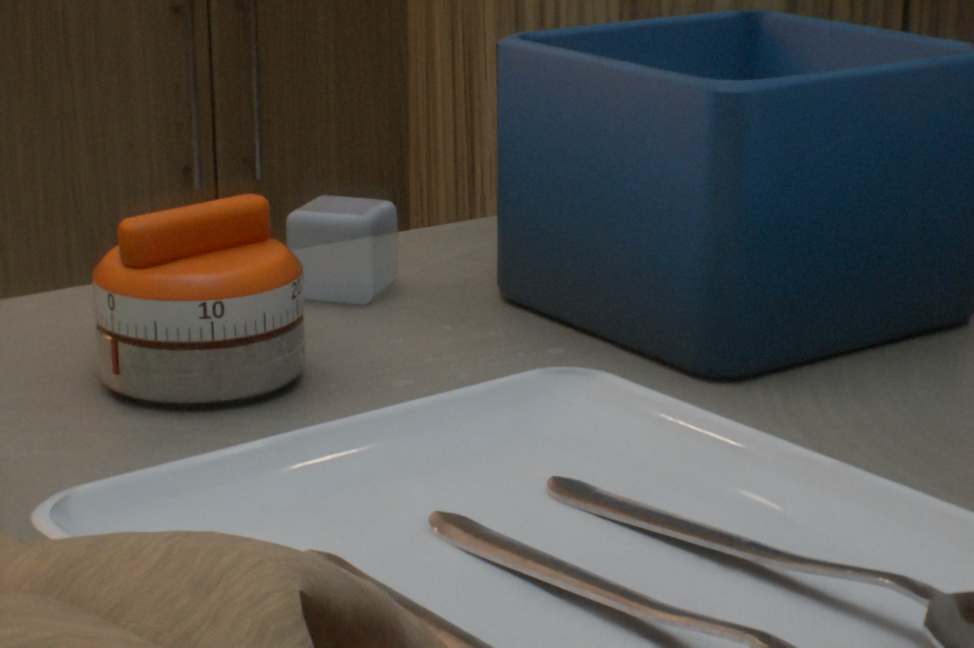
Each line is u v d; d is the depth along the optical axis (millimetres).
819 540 480
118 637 229
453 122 952
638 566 465
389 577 459
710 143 593
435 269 750
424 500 506
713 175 596
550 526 489
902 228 642
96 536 284
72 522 474
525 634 430
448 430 545
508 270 698
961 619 419
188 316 579
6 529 502
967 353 647
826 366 634
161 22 2484
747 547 460
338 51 2653
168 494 494
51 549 284
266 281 589
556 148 660
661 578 458
